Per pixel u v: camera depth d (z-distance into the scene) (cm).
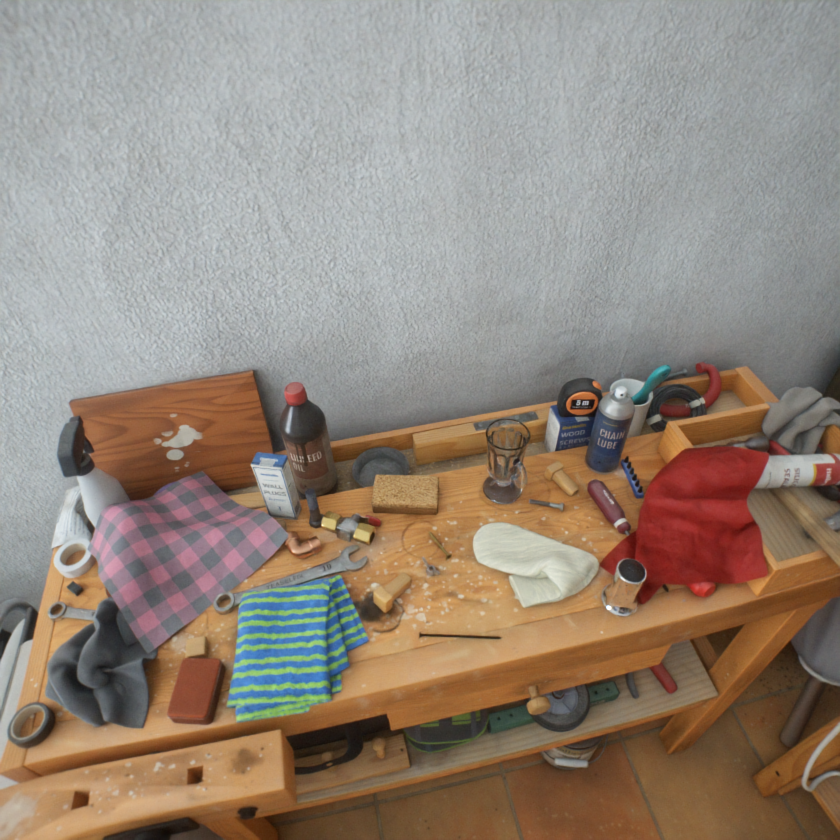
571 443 105.7
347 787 108.6
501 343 106.0
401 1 67.3
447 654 79.6
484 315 100.9
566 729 107.6
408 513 96.1
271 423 107.9
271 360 98.2
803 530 89.9
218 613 85.2
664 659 123.1
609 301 104.8
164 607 84.4
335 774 108.6
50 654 81.5
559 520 94.4
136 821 67.2
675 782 140.0
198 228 80.8
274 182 78.4
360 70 71.5
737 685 114.0
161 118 70.4
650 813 135.7
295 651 77.5
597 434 96.1
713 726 148.8
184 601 86.3
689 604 83.2
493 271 95.1
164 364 94.1
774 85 83.1
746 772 140.5
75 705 72.3
